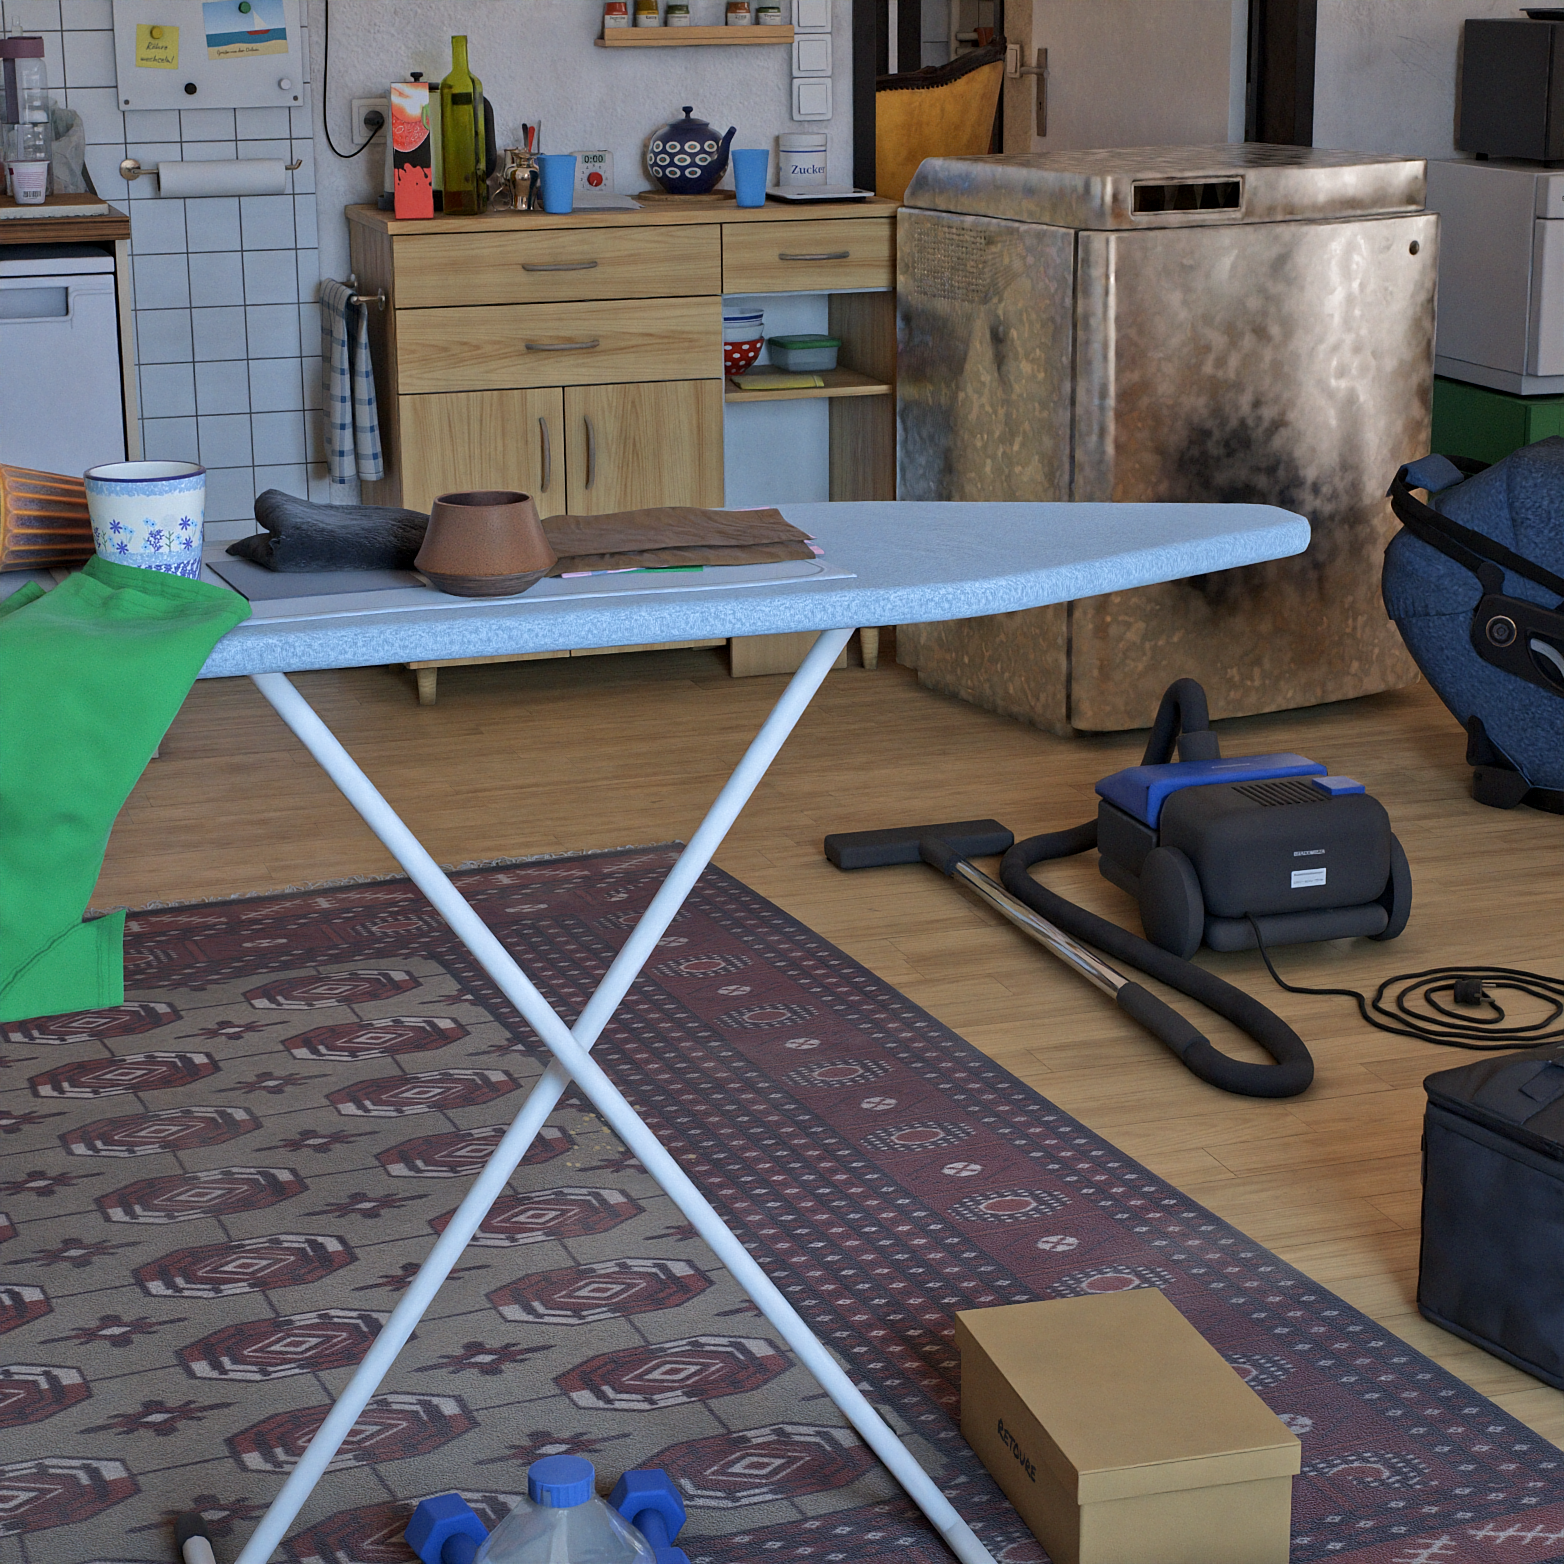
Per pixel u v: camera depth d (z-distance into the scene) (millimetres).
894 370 5859
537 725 5616
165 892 4644
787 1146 3629
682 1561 2582
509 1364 3079
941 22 9118
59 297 5189
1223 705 5455
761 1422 2952
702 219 5646
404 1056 3935
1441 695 5056
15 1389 3035
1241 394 5323
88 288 5169
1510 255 6179
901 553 2448
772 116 6074
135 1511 2795
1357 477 5493
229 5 5692
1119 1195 3479
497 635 2233
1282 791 4278
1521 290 6152
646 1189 3506
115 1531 2760
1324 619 5521
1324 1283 3261
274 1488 2834
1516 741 4970
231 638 2179
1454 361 6426
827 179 6139
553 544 2409
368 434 5637
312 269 5864
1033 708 5510
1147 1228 3388
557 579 2355
